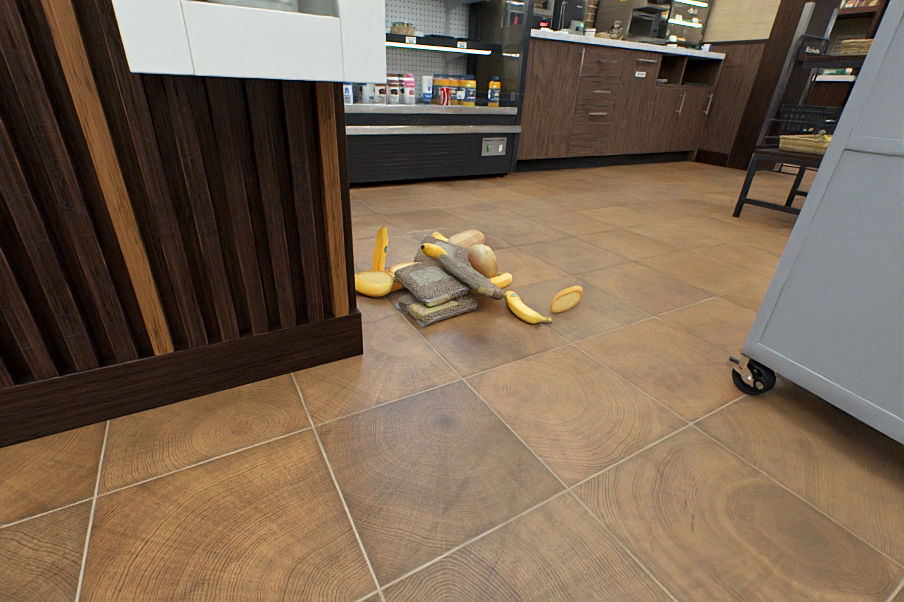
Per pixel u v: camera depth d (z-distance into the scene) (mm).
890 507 670
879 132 659
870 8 4220
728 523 634
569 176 3151
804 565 581
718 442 783
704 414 849
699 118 3900
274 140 740
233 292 813
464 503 646
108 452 705
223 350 819
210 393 843
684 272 1528
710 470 722
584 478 697
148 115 620
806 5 3197
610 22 3520
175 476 668
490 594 531
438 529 606
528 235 1841
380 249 1275
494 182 2839
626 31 3414
